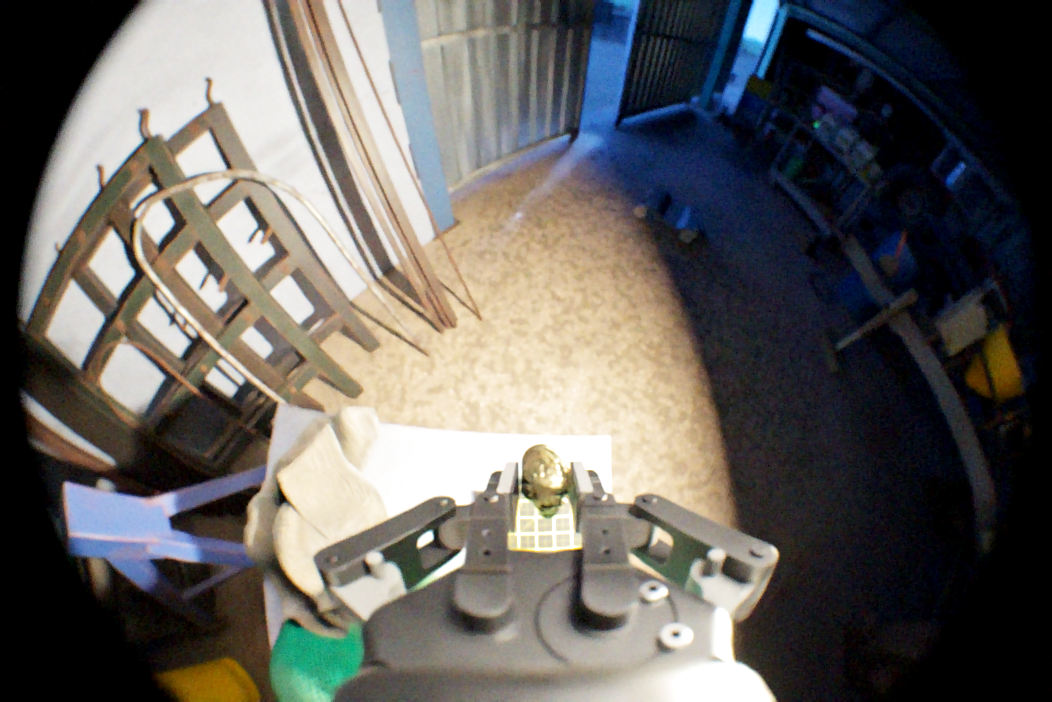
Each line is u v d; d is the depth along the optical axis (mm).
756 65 3988
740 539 59
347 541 63
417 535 77
